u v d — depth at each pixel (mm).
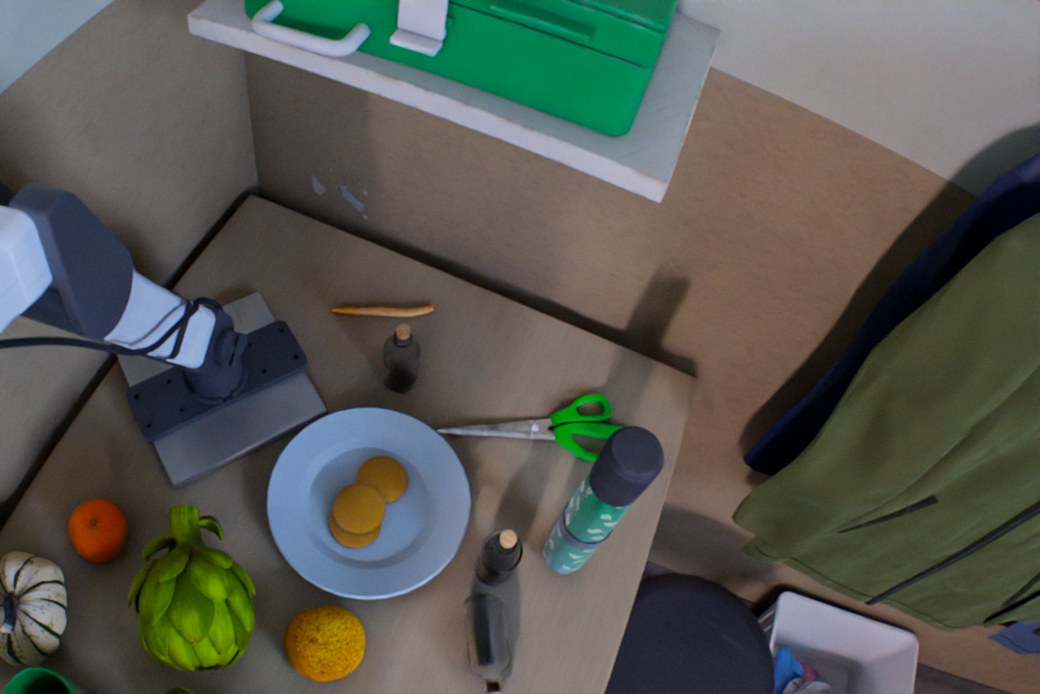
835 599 1340
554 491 805
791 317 837
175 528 642
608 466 547
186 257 896
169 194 800
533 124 484
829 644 1428
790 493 810
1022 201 515
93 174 651
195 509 663
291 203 1012
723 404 1008
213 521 662
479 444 820
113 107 636
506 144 798
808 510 808
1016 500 676
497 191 858
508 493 795
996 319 524
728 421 1034
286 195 1002
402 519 752
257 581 696
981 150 582
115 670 619
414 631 699
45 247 357
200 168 841
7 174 531
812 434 851
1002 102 538
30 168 558
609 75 448
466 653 696
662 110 519
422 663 683
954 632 1284
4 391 632
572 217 847
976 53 517
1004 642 1025
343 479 764
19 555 600
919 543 794
